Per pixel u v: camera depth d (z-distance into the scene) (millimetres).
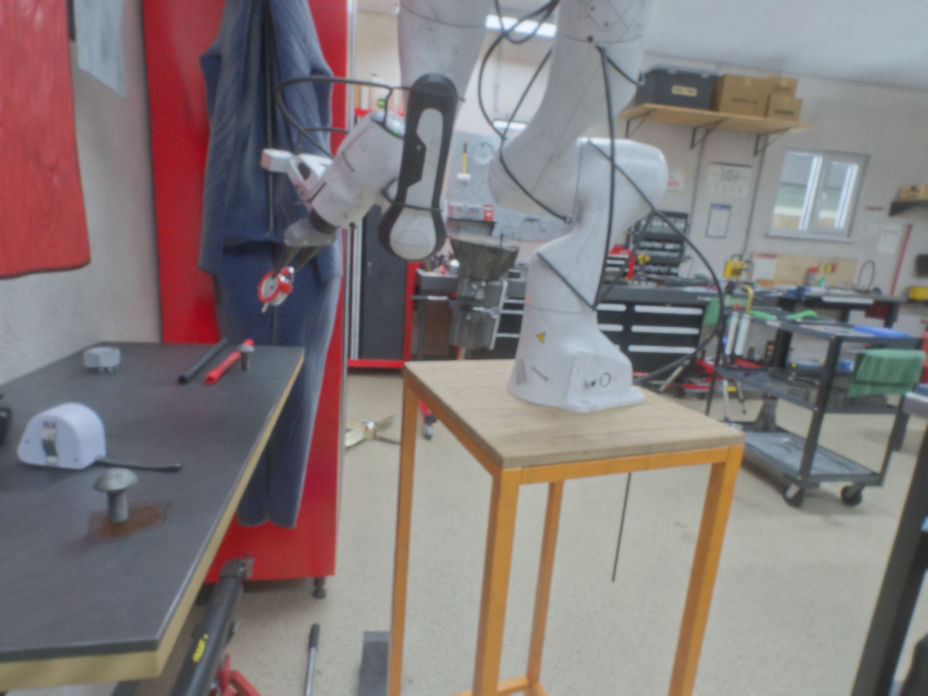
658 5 3496
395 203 702
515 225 4473
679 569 1951
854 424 3867
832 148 4820
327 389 1476
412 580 1776
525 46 4171
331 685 1353
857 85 4718
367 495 2316
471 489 2440
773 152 4733
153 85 1236
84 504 477
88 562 400
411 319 4059
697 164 4639
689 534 2196
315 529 1570
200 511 479
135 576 388
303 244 851
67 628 337
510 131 4303
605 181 713
